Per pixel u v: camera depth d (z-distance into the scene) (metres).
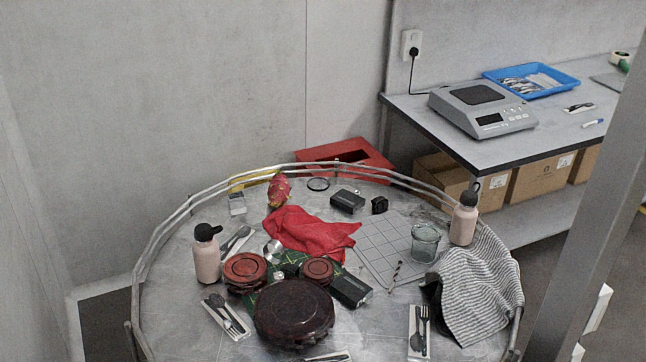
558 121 2.349
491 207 2.700
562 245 2.801
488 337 1.311
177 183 2.361
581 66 2.897
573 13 2.779
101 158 2.143
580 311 1.130
